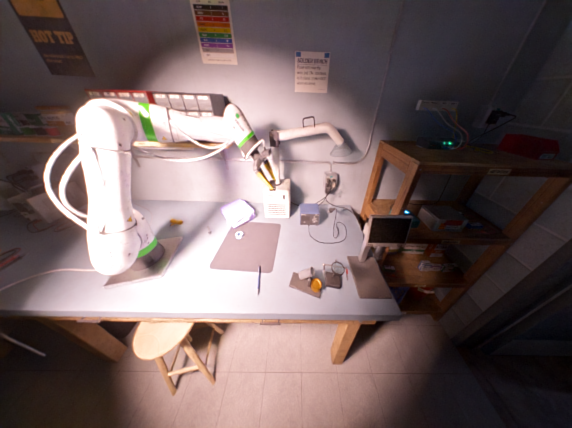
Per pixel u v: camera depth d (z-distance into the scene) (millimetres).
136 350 777
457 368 1221
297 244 956
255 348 1279
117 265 569
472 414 1044
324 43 830
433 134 1055
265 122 1017
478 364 1245
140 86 922
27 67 878
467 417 1033
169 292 706
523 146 840
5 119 828
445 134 1055
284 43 830
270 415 1015
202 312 648
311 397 1081
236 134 694
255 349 1274
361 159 1131
